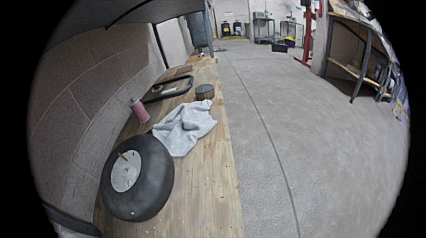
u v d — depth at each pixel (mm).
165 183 206
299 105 703
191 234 171
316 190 334
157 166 212
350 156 361
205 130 339
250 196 394
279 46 1807
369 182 197
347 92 762
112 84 423
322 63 913
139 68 663
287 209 324
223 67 1387
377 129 347
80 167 204
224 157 292
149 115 483
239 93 888
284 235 255
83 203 156
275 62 1393
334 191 294
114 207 140
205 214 201
